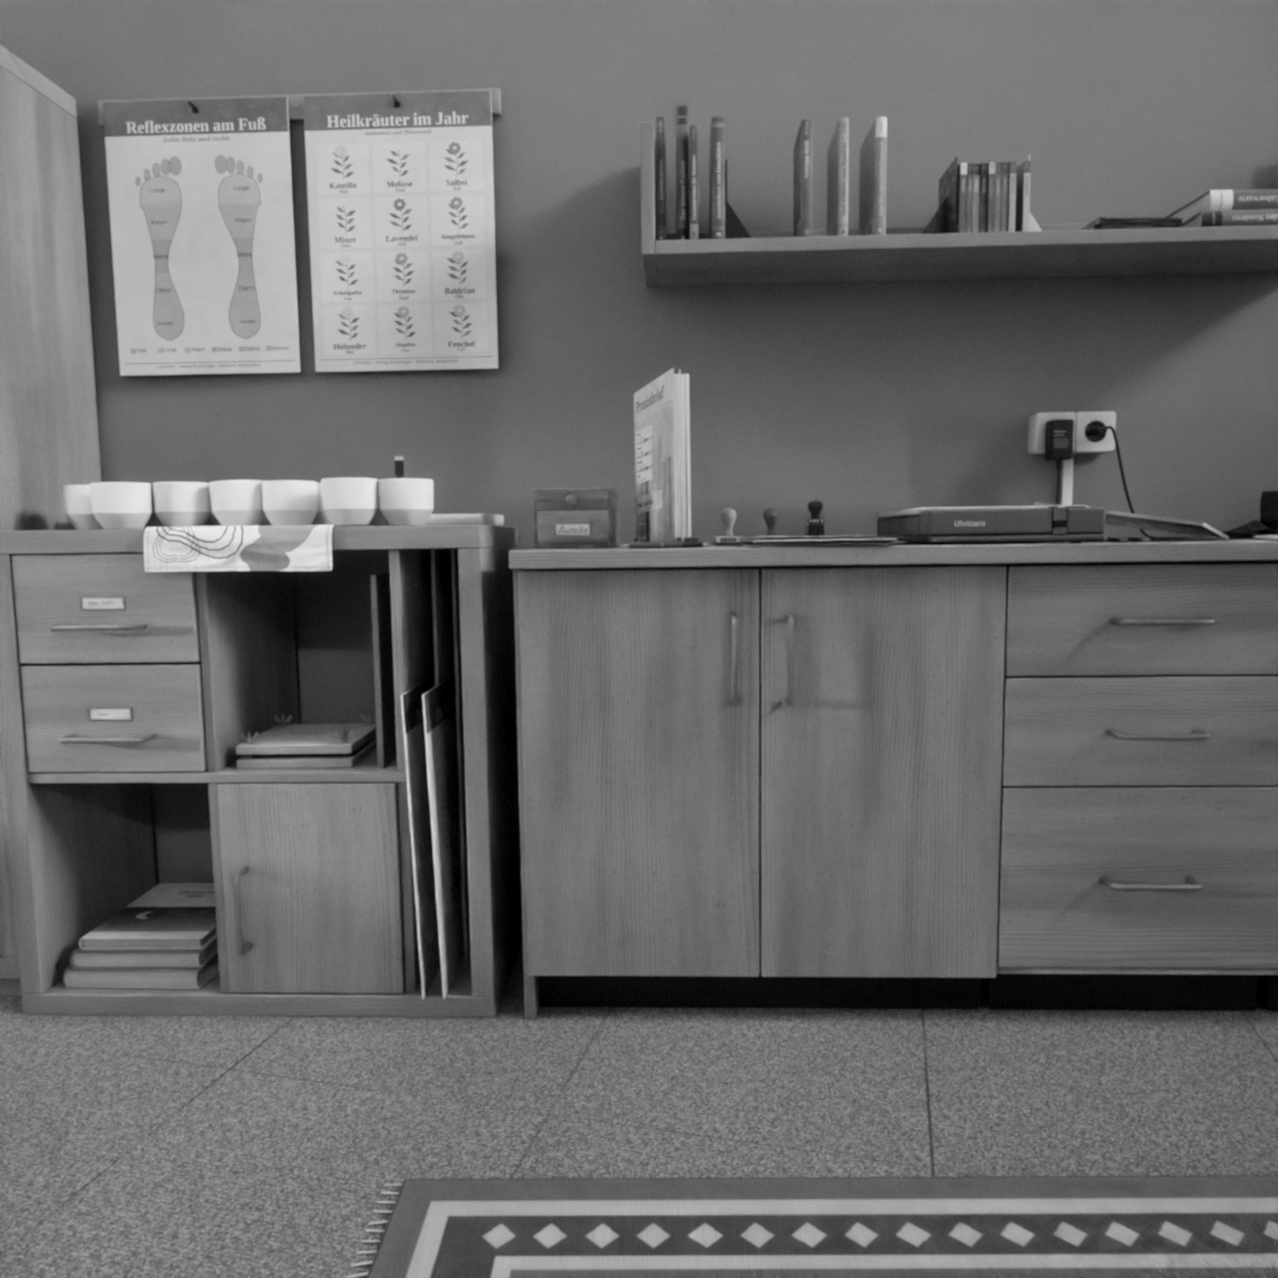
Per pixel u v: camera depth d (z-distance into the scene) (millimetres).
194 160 1845
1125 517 1604
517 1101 1371
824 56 1803
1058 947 1539
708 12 1803
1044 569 1479
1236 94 1784
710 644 1510
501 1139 1284
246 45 1840
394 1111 1350
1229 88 1783
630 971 1569
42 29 1851
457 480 1909
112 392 1917
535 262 1861
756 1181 1185
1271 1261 1045
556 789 1543
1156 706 1494
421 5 1821
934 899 1539
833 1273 1036
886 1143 1266
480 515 1723
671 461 1515
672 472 1512
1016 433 1860
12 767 1596
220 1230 1122
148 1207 1162
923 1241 1081
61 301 1793
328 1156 1254
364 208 1843
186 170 1848
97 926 1792
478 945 1598
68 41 1851
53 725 1590
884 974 1554
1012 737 1508
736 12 1801
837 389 1864
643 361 1873
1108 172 1806
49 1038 1562
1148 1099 1356
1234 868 1516
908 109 1808
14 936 1669
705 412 1878
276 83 1845
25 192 1696
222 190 1849
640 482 1671
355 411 1903
